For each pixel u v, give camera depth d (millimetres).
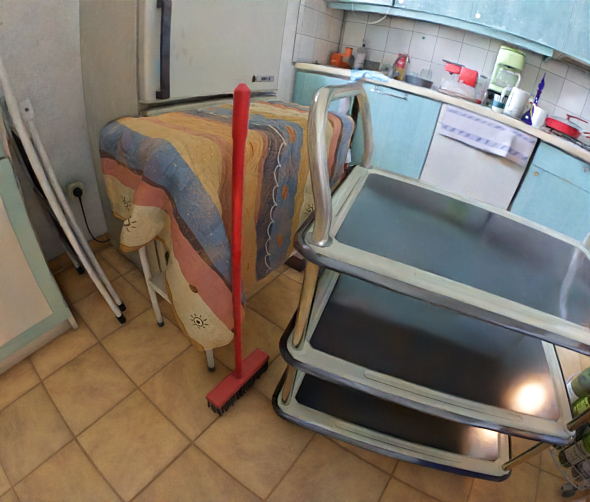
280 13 884
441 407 506
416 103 1636
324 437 800
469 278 416
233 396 832
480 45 1643
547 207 1438
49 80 784
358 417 734
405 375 564
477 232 548
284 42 1726
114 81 728
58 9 661
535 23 1160
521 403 516
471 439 688
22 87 709
